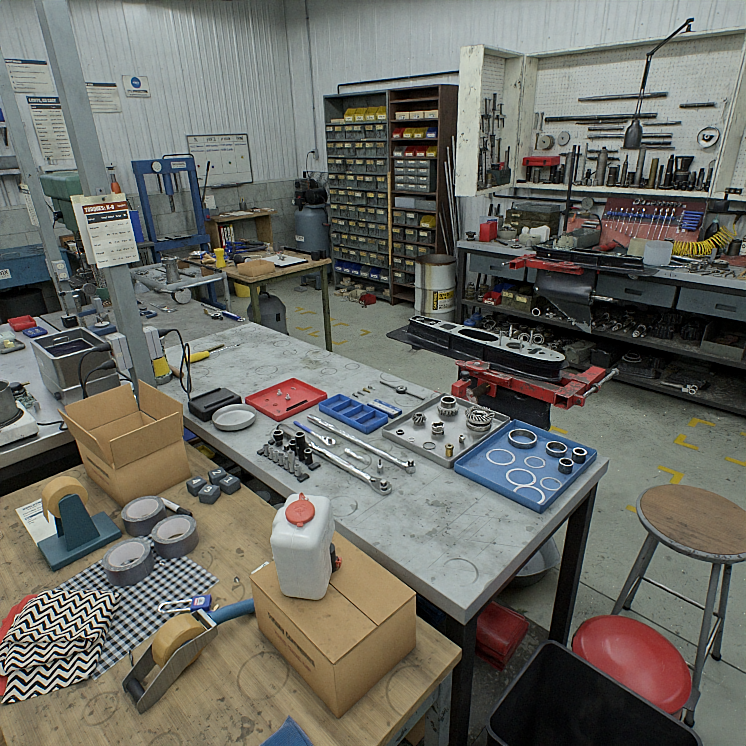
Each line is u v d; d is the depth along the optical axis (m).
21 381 2.048
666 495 1.681
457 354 2.051
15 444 1.624
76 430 1.472
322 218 6.047
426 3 4.596
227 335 2.450
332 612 0.961
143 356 1.746
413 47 4.828
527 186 4.261
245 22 5.535
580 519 1.523
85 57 4.614
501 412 1.999
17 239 4.629
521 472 1.413
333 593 1.000
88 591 1.165
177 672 0.991
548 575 2.234
